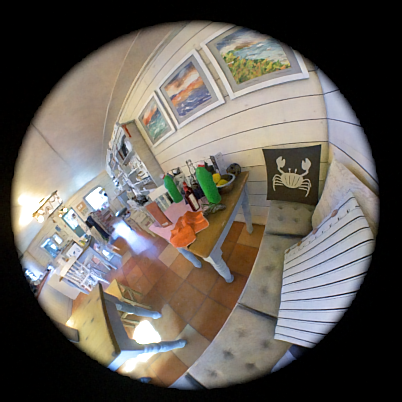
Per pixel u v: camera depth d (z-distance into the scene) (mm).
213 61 361
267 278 389
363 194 94
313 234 242
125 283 1296
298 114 370
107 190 4793
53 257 2499
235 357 167
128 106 1031
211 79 474
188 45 307
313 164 412
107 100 733
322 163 437
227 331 276
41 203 1173
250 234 1179
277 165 592
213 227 511
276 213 646
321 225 217
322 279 131
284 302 228
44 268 1869
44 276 840
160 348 320
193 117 776
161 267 1343
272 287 346
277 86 328
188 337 547
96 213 2343
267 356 121
